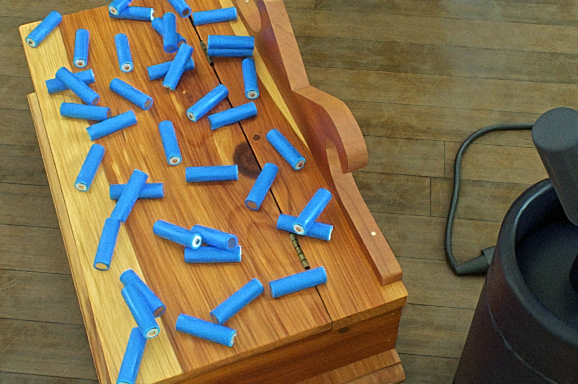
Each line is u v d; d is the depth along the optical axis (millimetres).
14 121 1003
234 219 754
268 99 852
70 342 814
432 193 934
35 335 819
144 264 723
